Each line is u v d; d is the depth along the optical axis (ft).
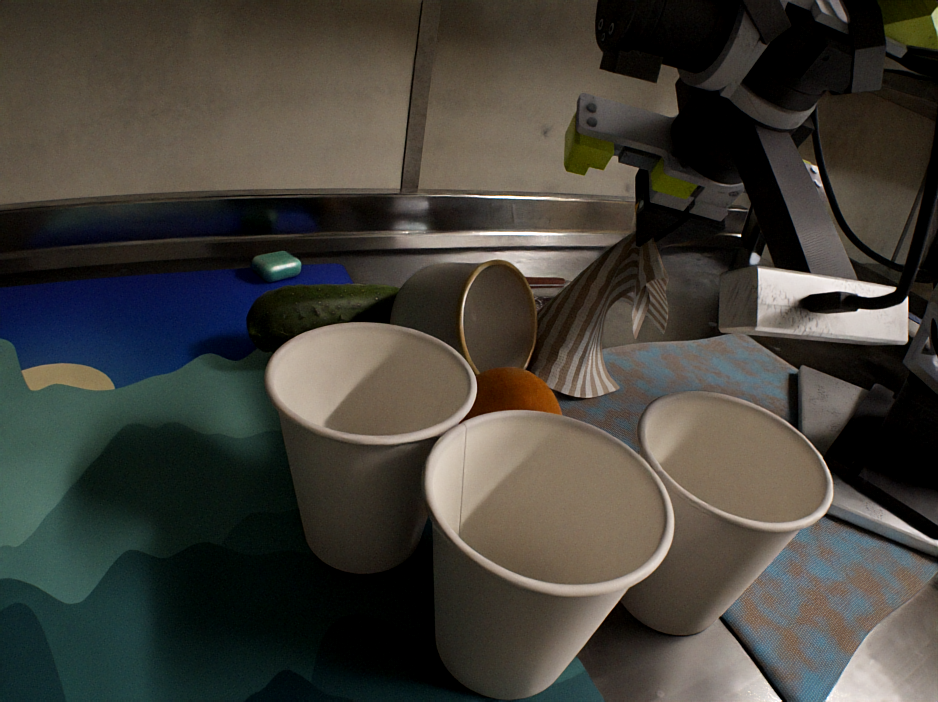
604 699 0.757
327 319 1.313
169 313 1.465
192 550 0.856
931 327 1.149
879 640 0.871
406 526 0.838
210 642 0.729
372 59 1.826
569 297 1.341
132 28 1.467
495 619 0.603
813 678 0.797
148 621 0.733
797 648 0.848
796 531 0.706
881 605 0.935
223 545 0.877
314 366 0.893
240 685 0.685
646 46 0.735
